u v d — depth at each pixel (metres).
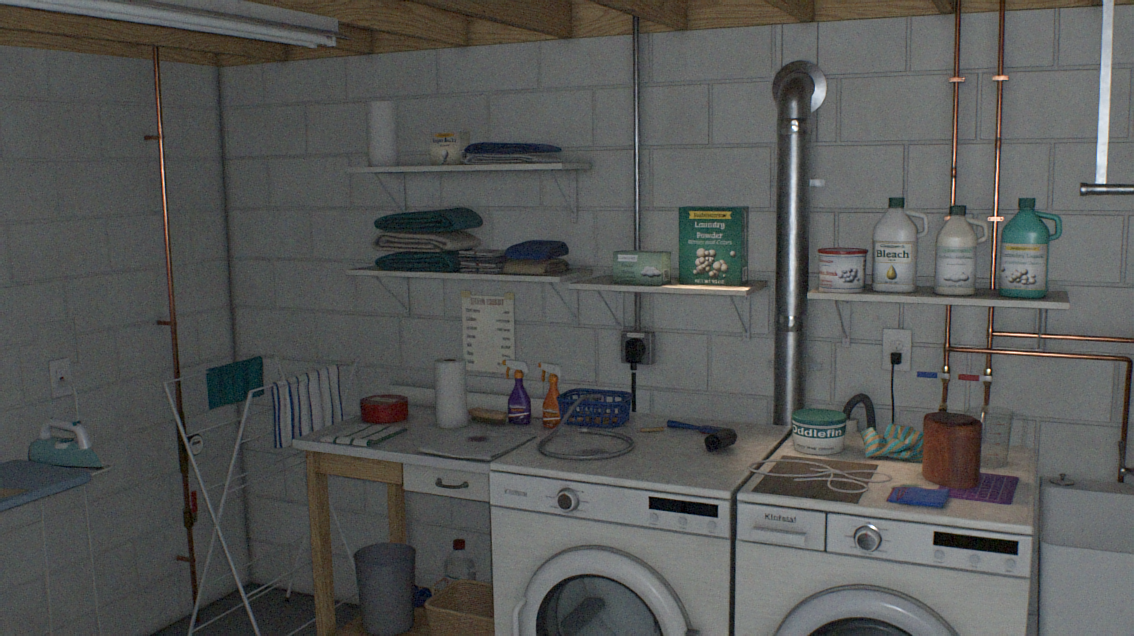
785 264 3.113
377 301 3.916
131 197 3.727
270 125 4.016
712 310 3.354
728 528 2.538
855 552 2.409
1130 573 2.336
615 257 3.235
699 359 3.397
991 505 2.381
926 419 2.579
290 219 4.038
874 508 2.383
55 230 3.436
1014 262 2.745
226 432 4.241
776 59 3.150
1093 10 2.758
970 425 2.510
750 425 3.170
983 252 2.974
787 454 2.844
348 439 3.341
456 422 3.532
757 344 3.307
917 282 3.067
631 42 3.339
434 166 3.444
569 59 3.441
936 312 3.055
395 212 3.828
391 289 3.880
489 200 3.647
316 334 4.070
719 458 2.818
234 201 4.150
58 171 3.434
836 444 2.834
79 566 3.587
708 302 3.356
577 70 3.434
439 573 3.981
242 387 3.851
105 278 3.639
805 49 3.108
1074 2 2.775
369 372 3.980
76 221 3.512
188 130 3.964
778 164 3.095
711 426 3.103
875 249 2.916
